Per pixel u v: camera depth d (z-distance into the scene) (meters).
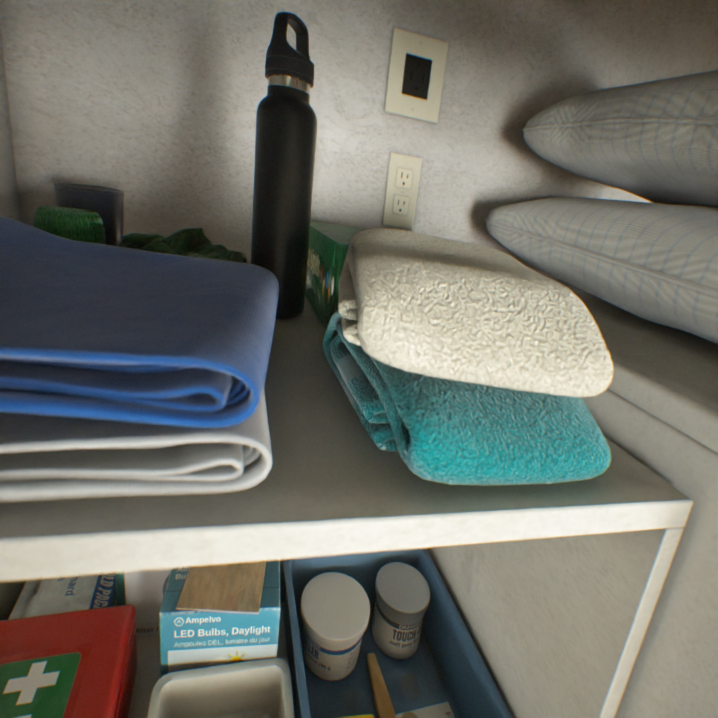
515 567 0.441
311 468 0.254
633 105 0.504
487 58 0.809
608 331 0.473
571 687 0.364
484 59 0.808
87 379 0.189
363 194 0.822
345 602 0.543
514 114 0.853
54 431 0.202
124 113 0.689
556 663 0.382
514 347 0.234
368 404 0.293
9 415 0.217
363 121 0.785
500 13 0.791
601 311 0.591
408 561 0.631
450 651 0.534
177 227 0.756
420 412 0.246
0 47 0.623
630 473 0.307
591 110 0.572
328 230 0.576
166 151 0.719
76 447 0.193
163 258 0.412
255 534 0.206
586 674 0.349
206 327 0.237
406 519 0.227
